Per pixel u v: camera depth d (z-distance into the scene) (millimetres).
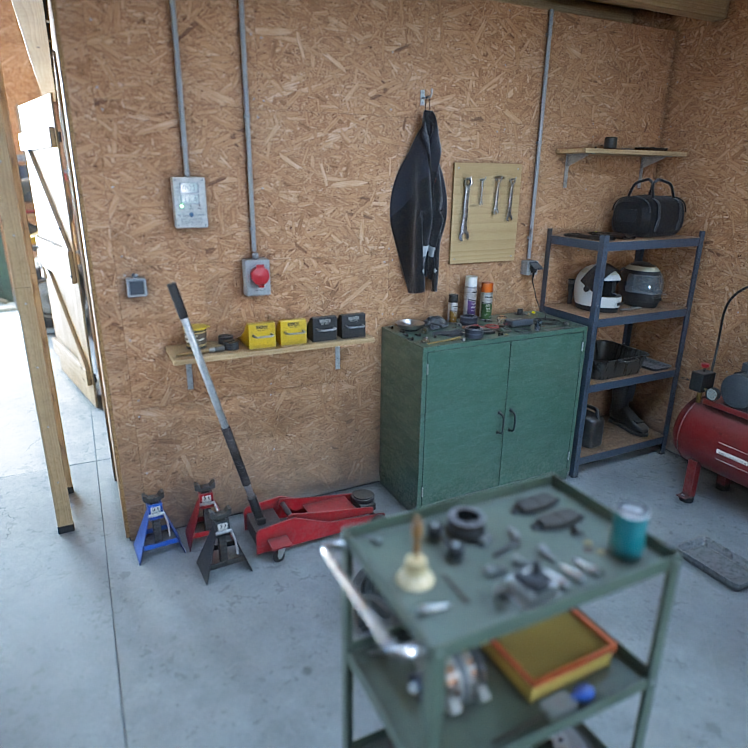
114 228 2374
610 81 3238
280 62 2467
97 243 2362
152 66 2269
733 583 2489
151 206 2410
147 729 1849
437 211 2823
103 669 2068
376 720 1891
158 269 2492
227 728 1856
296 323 2617
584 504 1581
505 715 1364
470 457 3021
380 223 2879
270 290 2670
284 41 2450
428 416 2824
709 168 3283
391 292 3018
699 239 3311
